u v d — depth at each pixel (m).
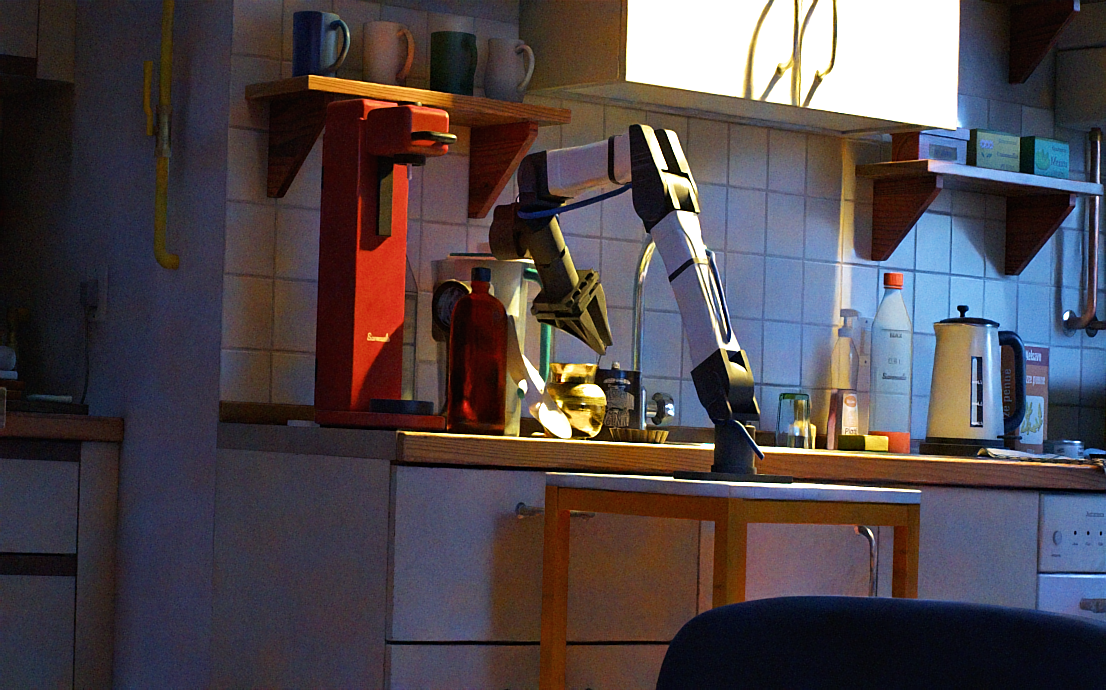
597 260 5.196
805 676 2.207
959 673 2.128
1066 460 5.186
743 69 4.977
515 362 4.484
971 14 5.761
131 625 4.979
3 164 5.517
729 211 5.379
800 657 2.212
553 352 5.141
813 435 5.305
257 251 4.777
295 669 4.492
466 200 5.027
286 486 4.536
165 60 4.859
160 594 4.890
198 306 4.809
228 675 4.676
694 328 4.269
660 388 5.283
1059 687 2.065
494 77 4.914
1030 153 5.655
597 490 4.169
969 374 5.431
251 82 4.769
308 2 4.834
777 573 4.703
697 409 5.335
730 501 3.955
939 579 4.921
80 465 4.995
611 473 4.523
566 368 4.604
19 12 5.190
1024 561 5.045
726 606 2.260
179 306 4.868
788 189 5.465
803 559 4.737
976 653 2.122
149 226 4.975
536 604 4.416
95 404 5.130
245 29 4.762
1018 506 5.035
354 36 4.888
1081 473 5.102
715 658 2.248
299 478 4.502
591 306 4.541
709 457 4.592
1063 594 5.107
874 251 5.585
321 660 4.426
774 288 5.445
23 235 5.424
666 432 4.607
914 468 4.858
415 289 4.966
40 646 4.949
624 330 5.233
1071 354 5.928
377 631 4.290
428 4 4.984
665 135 4.373
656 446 4.529
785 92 5.034
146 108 4.842
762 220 5.427
